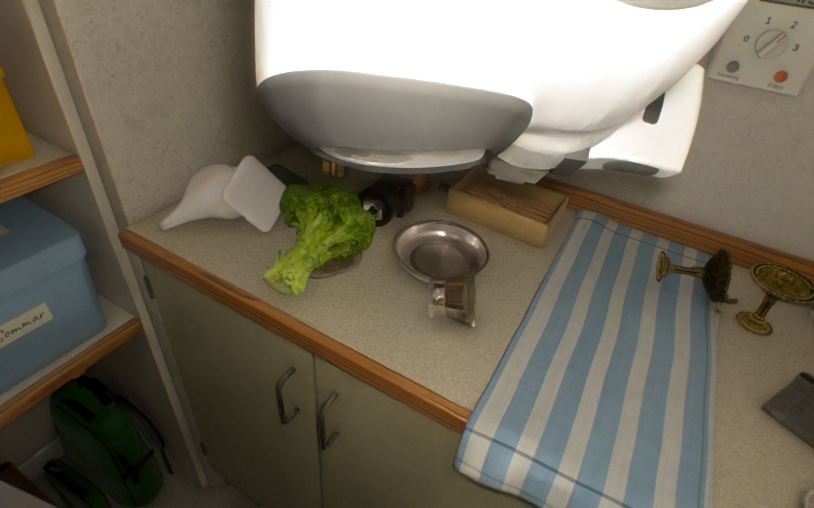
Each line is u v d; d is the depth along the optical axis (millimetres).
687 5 120
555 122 191
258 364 768
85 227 799
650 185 832
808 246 757
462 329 637
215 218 790
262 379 789
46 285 729
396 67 157
